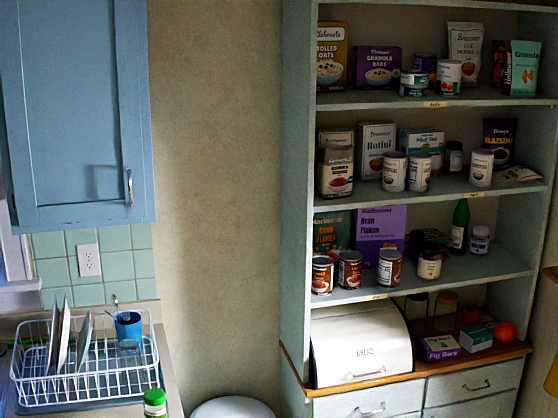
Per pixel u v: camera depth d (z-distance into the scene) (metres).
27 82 1.500
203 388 2.345
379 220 2.152
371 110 2.112
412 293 2.084
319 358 2.045
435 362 2.197
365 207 1.918
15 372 1.858
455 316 2.413
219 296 2.225
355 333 2.108
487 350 2.263
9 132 1.521
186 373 2.300
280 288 2.258
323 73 1.911
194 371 2.307
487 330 2.277
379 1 1.702
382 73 1.978
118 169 1.648
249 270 2.223
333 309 2.201
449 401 2.256
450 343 2.230
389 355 2.107
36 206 1.609
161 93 1.921
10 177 1.580
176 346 2.248
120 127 1.603
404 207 2.146
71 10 1.470
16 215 1.619
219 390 2.368
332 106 1.774
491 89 2.086
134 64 1.556
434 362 2.197
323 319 2.146
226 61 1.943
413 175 1.993
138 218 1.723
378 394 2.140
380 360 2.097
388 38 2.038
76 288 2.059
